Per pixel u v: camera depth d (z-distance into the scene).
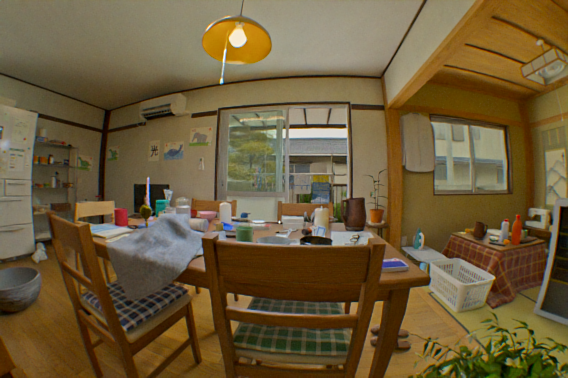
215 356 0.824
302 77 2.434
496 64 1.377
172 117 2.730
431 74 1.297
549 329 0.420
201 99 2.658
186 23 1.368
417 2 1.016
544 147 1.530
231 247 0.407
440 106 2.159
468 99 2.080
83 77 1.754
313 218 1.129
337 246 0.389
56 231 0.442
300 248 0.391
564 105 1.063
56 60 1.239
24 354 0.303
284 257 0.396
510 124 1.928
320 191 3.465
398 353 0.787
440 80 2.079
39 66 1.179
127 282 0.557
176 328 1.000
